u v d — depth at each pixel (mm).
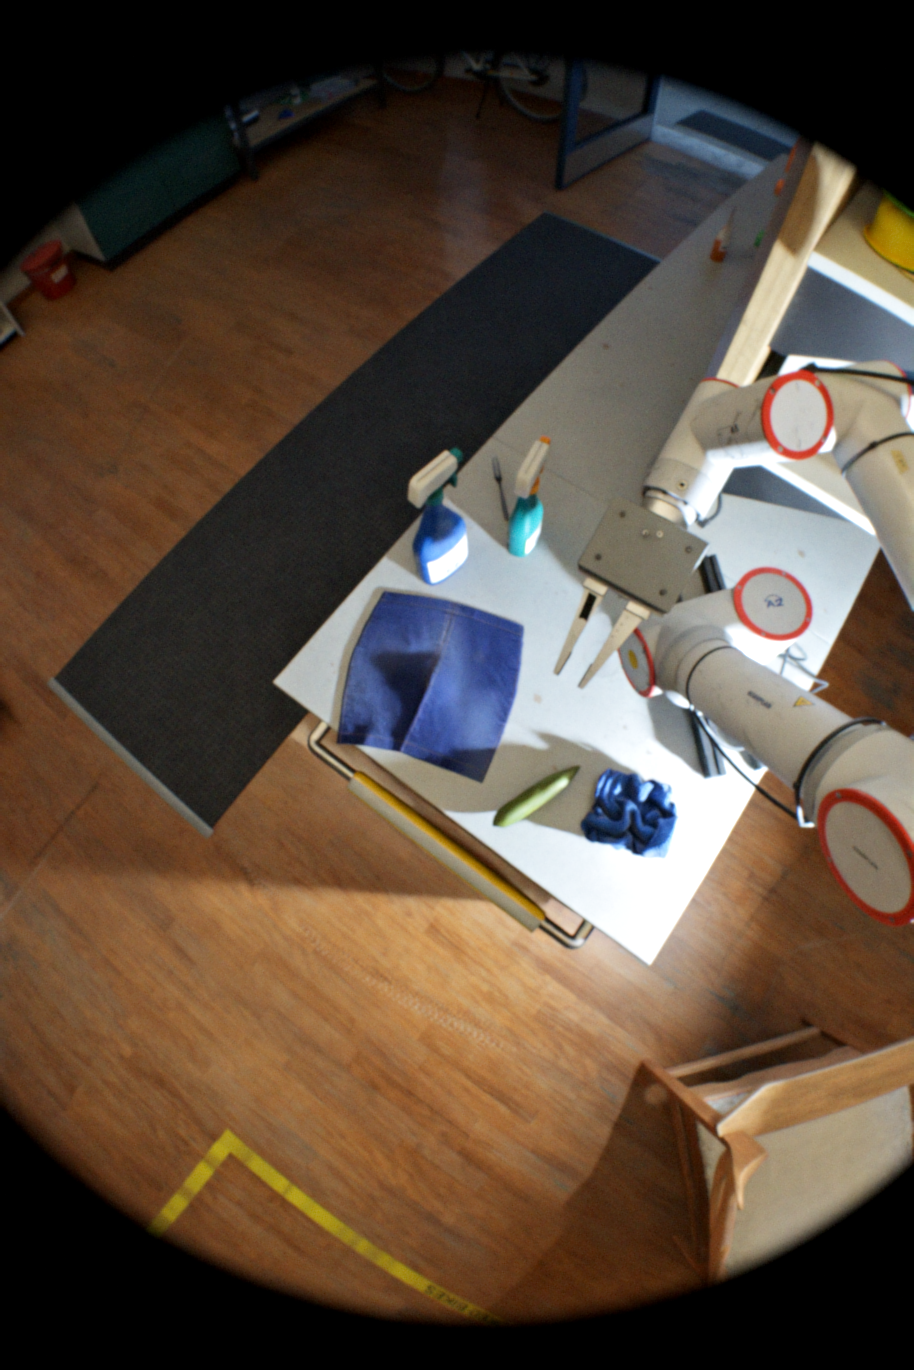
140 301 2524
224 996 1605
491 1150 1479
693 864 886
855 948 1635
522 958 1643
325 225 2673
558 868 886
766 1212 1093
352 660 990
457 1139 1488
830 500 764
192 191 2611
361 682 977
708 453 569
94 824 1759
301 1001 1604
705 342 1230
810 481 765
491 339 2381
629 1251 1377
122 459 2209
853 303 550
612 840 867
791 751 515
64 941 1643
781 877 1707
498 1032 1580
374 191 2769
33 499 2159
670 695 729
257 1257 1358
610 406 1166
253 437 2228
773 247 535
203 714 1869
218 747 1835
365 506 2115
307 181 2824
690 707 695
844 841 439
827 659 1927
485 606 1024
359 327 2417
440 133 2984
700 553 593
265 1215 1408
